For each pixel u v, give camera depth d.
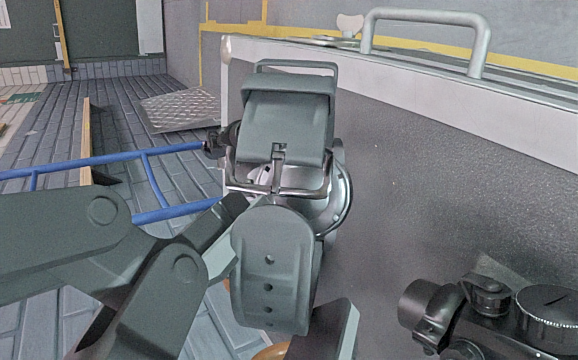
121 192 1.034
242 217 0.074
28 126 1.577
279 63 0.081
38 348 0.503
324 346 0.089
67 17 2.587
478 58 0.174
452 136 0.168
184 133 1.602
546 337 0.100
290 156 0.071
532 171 0.135
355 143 0.237
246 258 0.074
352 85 0.225
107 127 1.629
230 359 0.543
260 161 0.073
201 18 2.093
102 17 2.749
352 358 0.095
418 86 0.179
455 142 0.167
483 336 0.122
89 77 2.914
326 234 0.131
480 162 0.157
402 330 0.229
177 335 0.051
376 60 0.203
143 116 1.728
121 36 2.918
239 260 0.075
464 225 0.171
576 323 0.095
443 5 0.682
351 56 0.221
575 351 0.097
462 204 0.170
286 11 1.225
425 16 0.196
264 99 0.076
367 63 0.208
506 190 0.147
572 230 0.123
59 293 0.627
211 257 0.068
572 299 0.107
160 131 1.498
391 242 0.225
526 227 0.141
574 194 0.121
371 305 0.256
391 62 0.200
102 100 2.164
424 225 0.197
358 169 0.240
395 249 0.222
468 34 0.650
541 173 0.131
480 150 0.155
